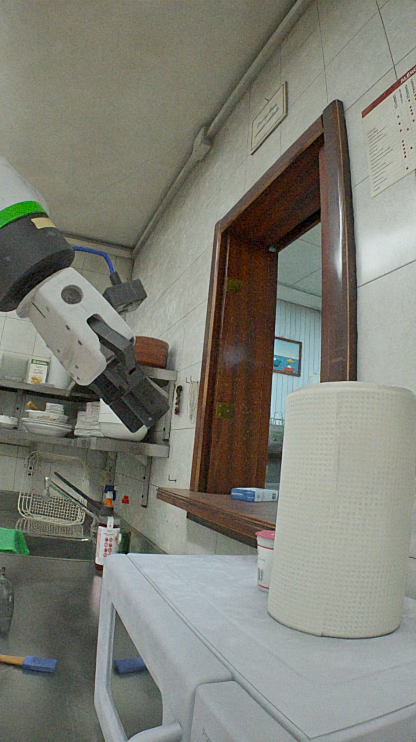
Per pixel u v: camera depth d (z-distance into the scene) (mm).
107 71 1367
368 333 636
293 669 255
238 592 438
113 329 392
